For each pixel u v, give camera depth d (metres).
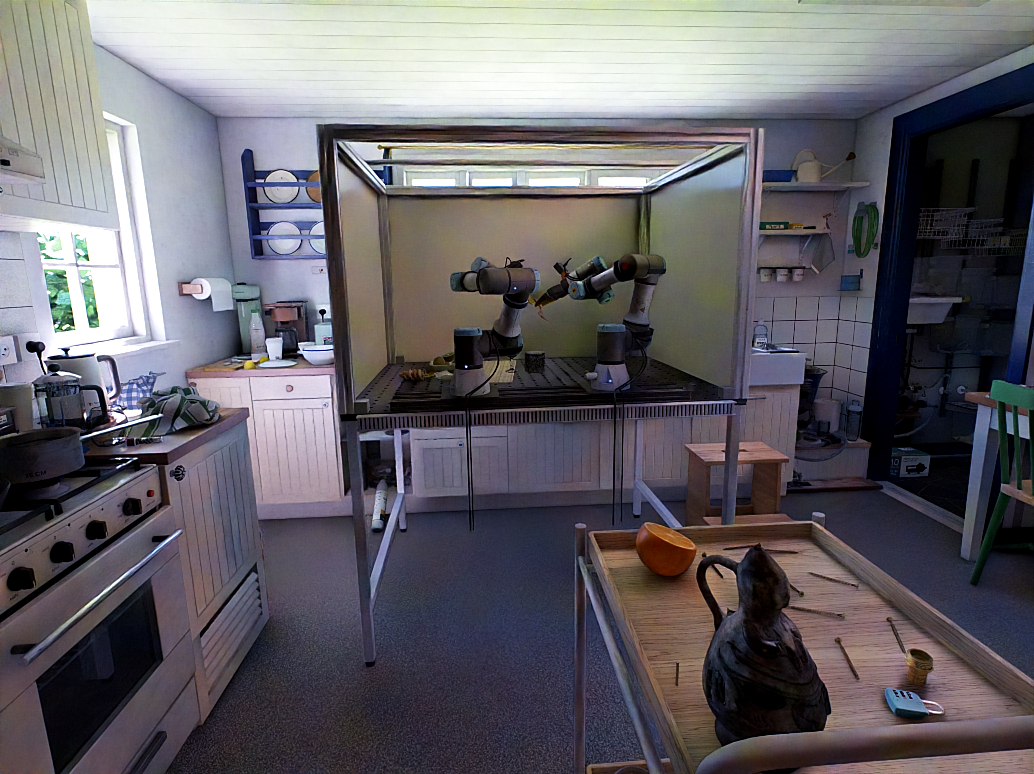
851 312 3.395
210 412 1.653
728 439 1.766
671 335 2.340
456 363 1.674
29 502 1.087
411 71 2.428
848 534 2.618
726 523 1.807
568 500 2.990
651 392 1.698
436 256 2.527
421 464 2.836
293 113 3.001
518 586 2.222
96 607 1.120
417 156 3.118
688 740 0.587
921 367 3.520
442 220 2.500
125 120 2.262
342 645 1.880
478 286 1.543
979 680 0.667
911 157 2.909
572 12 1.910
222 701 1.637
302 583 2.271
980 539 2.341
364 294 2.039
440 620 2.008
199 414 1.601
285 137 3.094
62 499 1.105
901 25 2.055
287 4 1.823
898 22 2.030
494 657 1.807
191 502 1.510
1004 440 2.033
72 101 1.545
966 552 2.368
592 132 1.535
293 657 1.824
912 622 0.779
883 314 3.113
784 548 0.995
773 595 0.537
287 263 3.221
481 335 1.670
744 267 1.643
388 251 2.463
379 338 2.349
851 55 2.330
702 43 2.183
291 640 1.911
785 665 0.532
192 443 1.504
